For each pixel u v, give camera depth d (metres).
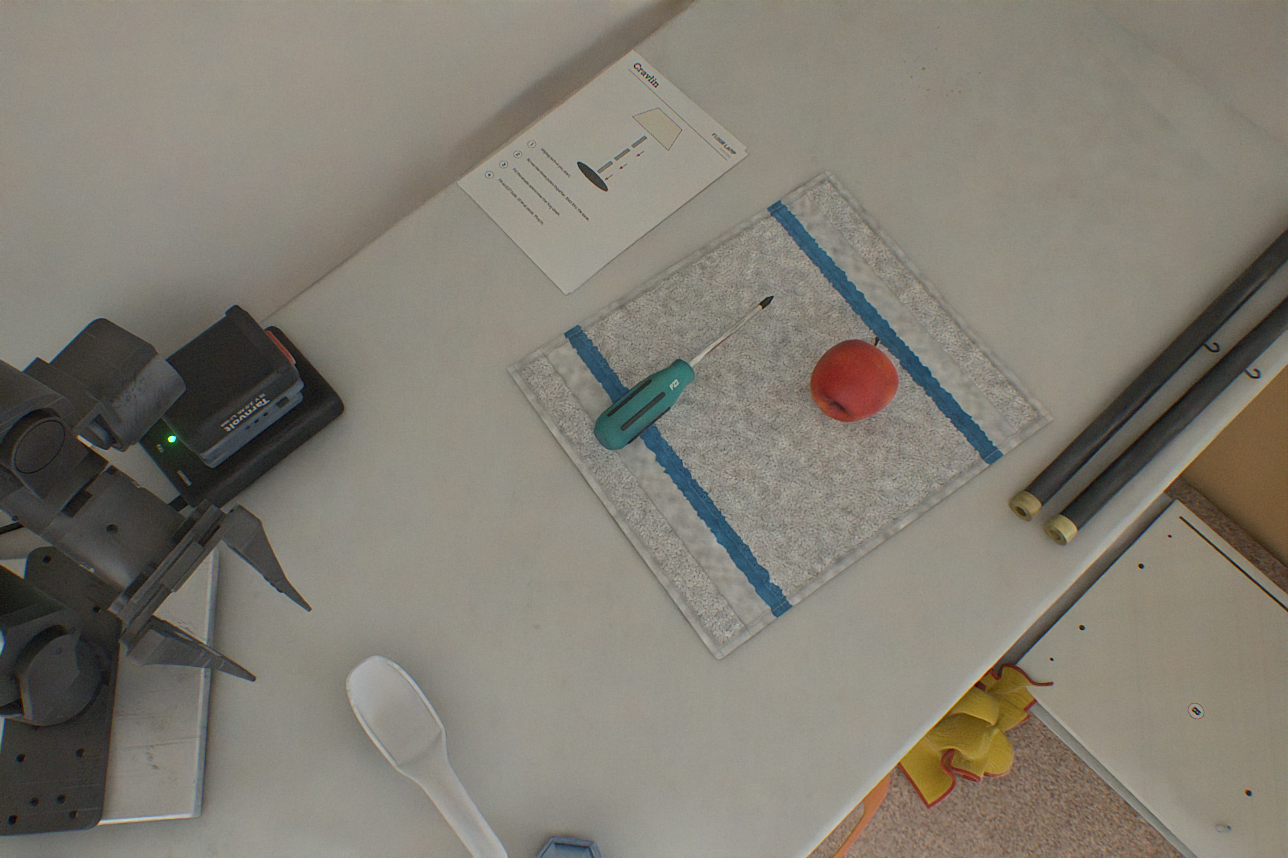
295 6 0.758
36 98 0.669
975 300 0.933
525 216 0.963
